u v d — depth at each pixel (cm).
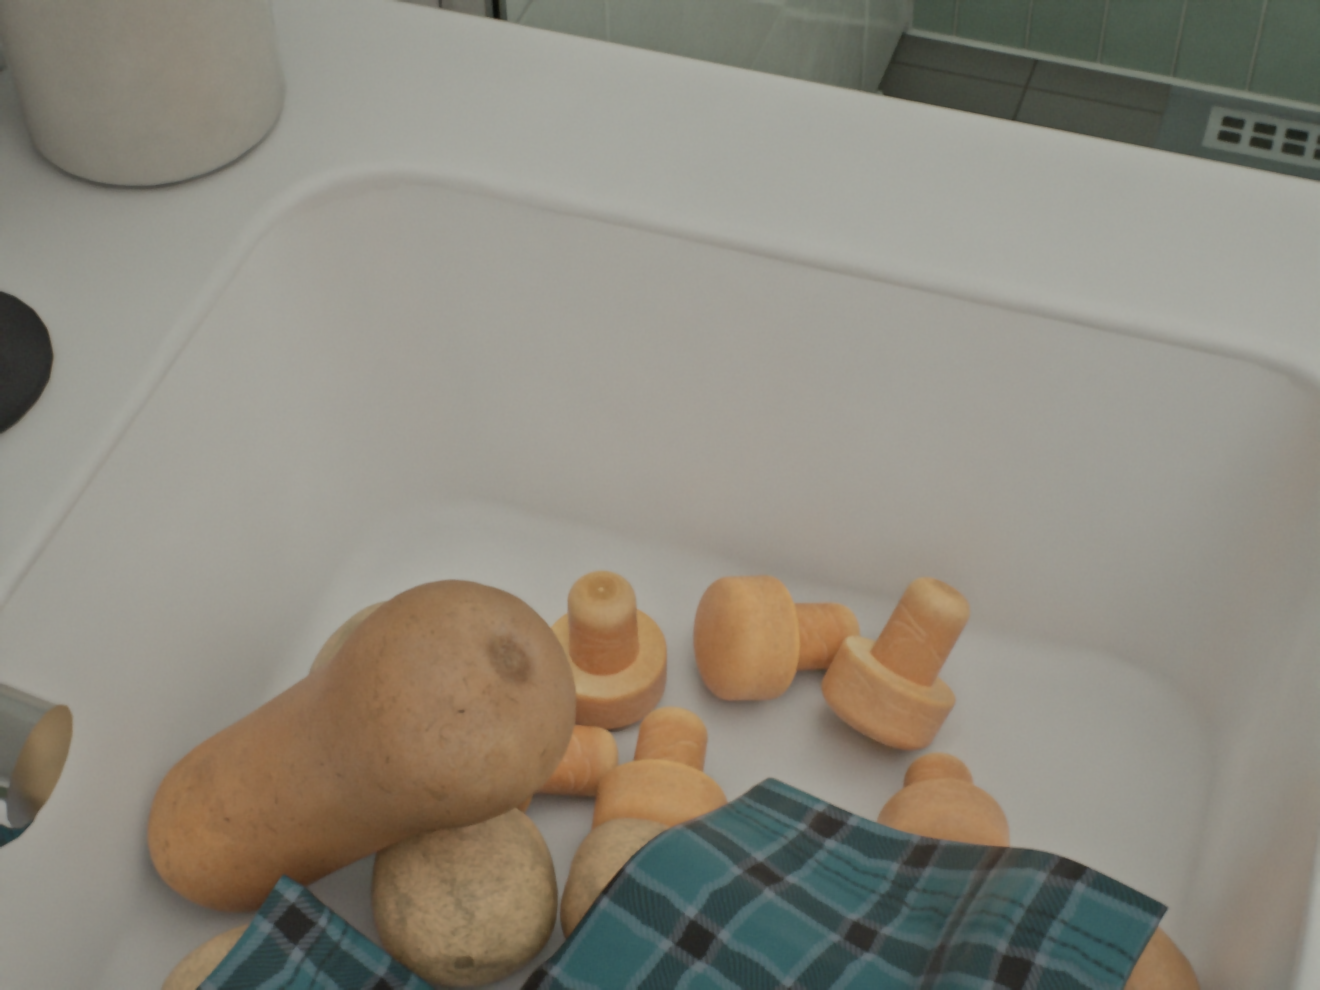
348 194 62.6
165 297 58.8
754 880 55.0
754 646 61.2
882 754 62.6
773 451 63.9
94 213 61.1
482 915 55.2
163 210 61.1
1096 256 59.3
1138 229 60.0
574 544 67.8
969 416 61.0
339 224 63.0
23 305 57.8
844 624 63.4
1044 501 61.9
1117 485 60.8
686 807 57.5
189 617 59.7
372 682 51.0
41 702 40.2
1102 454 60.3
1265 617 59.8
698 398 63.7
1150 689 63.6
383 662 51.0
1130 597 62.8
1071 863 50.7
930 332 59.9
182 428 58.4
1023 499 62.1
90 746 56.1
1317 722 51.3
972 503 62.7
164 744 59.2
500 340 64.8
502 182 61.8
